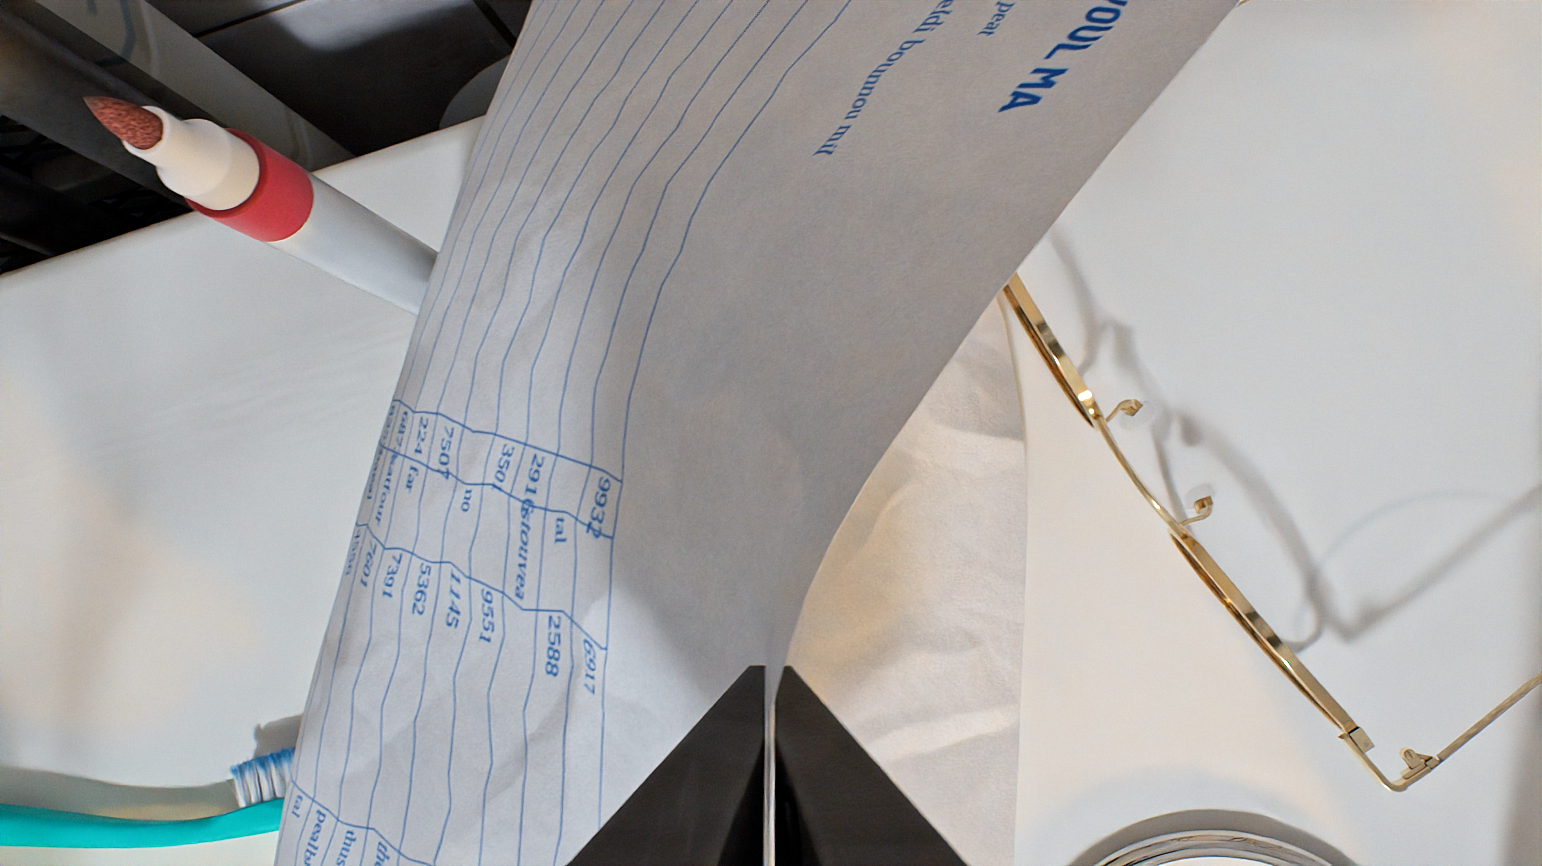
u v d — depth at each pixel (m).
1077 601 0.259
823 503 0.112
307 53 0.411
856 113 0.147
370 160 0.286
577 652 0.166
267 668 0.278
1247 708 0.254
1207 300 0.261
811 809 0.095
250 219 0.175
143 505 0.285
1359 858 0.249
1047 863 0.255
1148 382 0.261
